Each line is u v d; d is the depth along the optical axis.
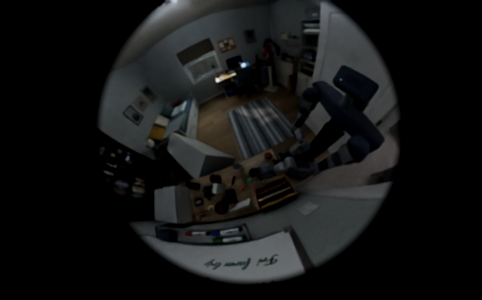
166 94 2.382
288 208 0.376
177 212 0.449
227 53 2.289
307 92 0.466
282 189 0.527
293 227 0.183
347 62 0.466
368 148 0.184
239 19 1.513
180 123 1.797
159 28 0.659
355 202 0.103
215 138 2.082
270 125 1.936
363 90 0.155
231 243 0.173
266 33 2.039
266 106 2.314
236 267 0.067
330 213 0.143
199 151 0.952
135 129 1.114
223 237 0.194
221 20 1.411
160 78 1.900
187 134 1.849
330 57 0.612
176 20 0.758
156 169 1.349
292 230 0.155
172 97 2.580
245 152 1.706
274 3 1.056
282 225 0.228
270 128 1.892
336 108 0.318
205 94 3.120
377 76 0.251
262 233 0.220
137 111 1.230
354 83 0.178
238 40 2.051
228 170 0.785
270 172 0.499
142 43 0.672
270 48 1.716
